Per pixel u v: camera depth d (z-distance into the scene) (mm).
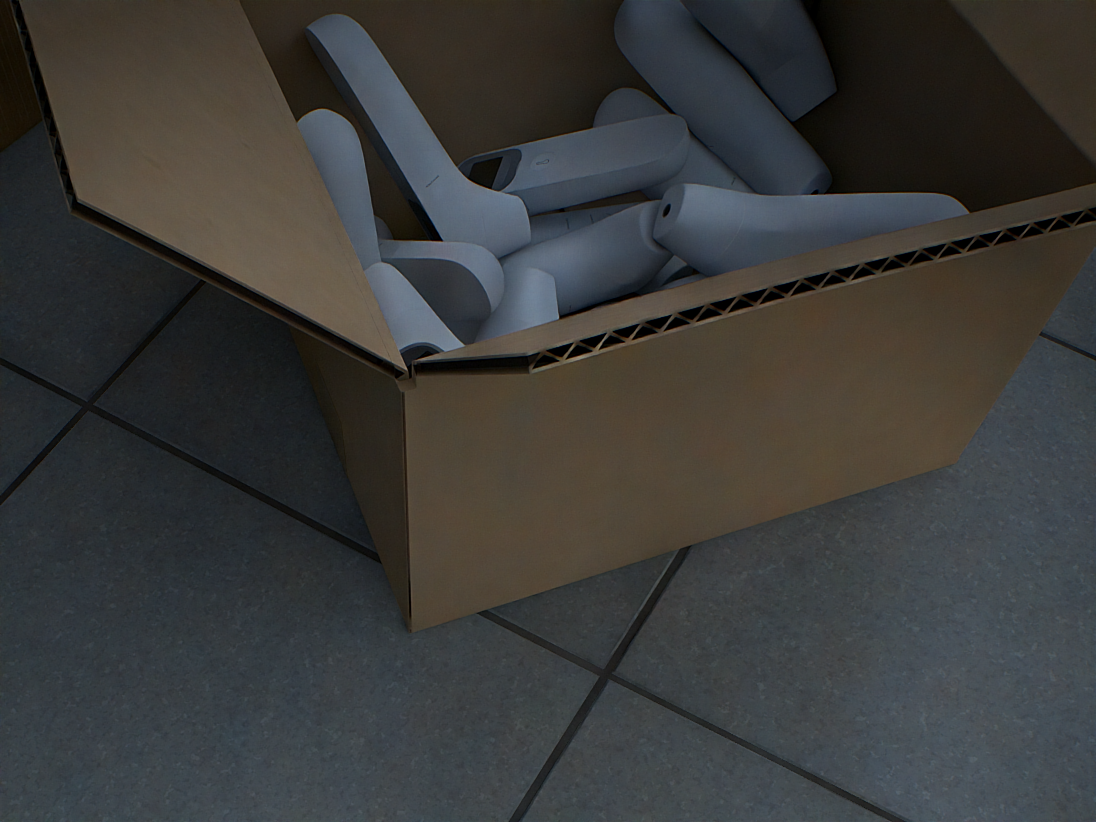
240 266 327
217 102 384
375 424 443
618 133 534
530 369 259
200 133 359
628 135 530
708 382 431
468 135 574
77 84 315
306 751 507
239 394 594
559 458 443
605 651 525
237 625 536
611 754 503
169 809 497
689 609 533
